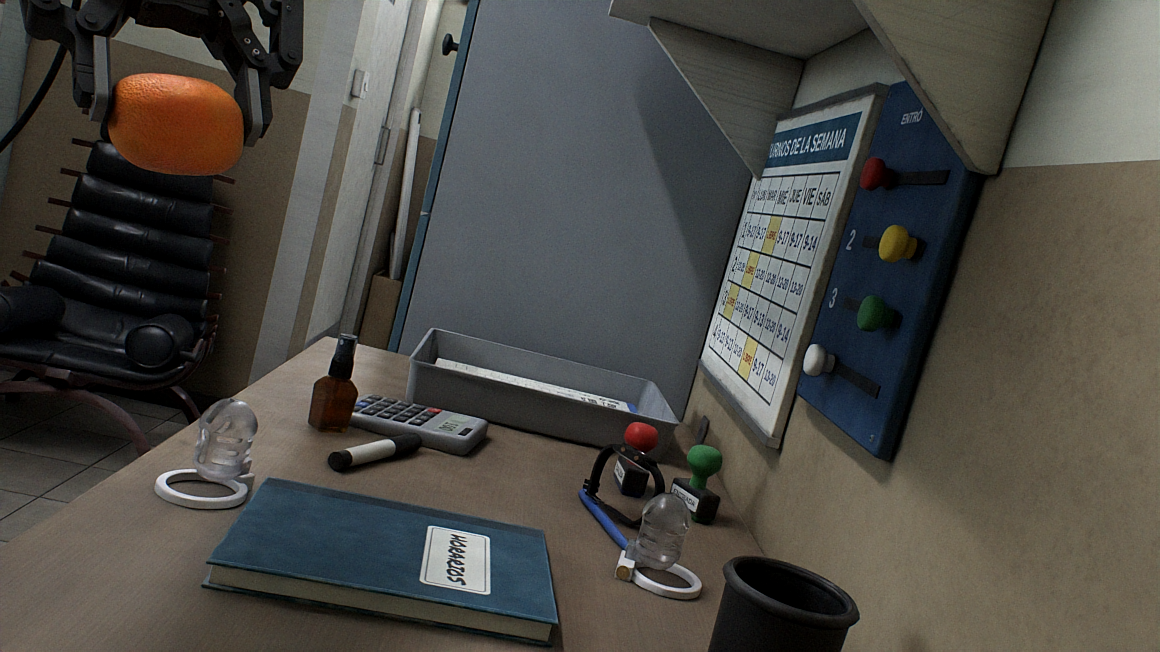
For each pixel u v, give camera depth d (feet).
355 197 13.053
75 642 1.643
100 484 2.275
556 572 2.439
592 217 4.651
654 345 4.768
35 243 10.151
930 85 2.083
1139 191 1.620
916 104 2.587
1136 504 1.435
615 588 2.439
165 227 9.448
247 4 9.913
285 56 1.736
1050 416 1.701
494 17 4.482
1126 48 1.772
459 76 4.519
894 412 2.254
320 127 10.138
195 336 9.239
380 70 12.638
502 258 4.655
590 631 2.163
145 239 9.395
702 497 3.135
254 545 2.021
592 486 3.005
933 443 2.104
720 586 2.650
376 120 13.179
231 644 1.747
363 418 3.199
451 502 2.738
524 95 4.543
